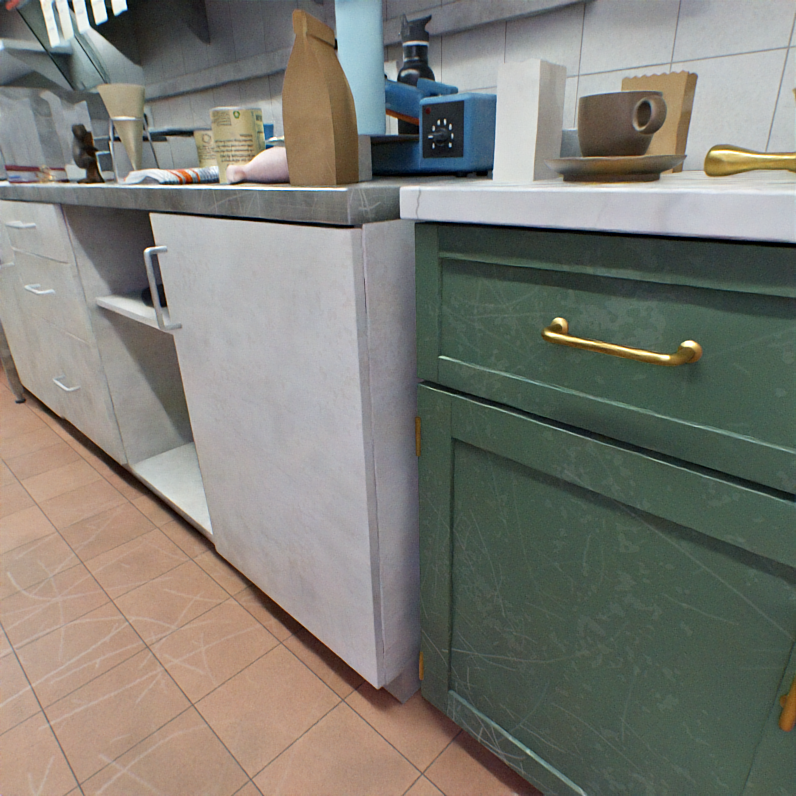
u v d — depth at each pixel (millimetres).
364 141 828
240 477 1061
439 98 852
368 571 837
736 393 453
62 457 1956
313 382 784
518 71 618
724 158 594
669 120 746
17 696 1065
